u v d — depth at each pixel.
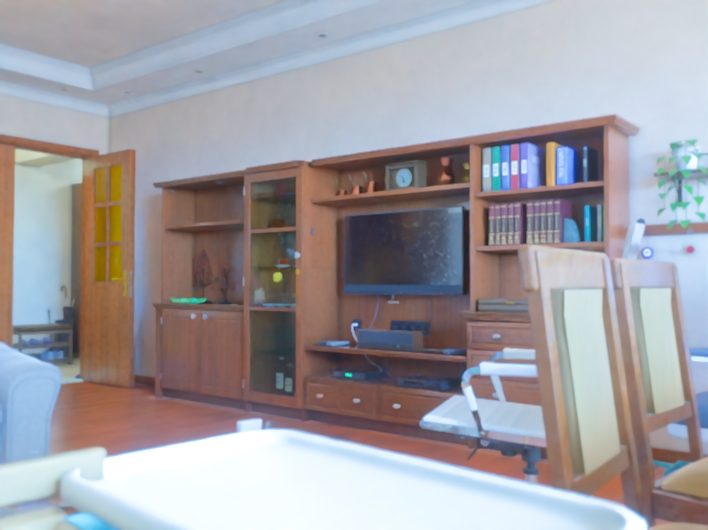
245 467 0.650
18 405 2.958
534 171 3.806
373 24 4.557
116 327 6.149
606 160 3.415
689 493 1.537
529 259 1.086
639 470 1.598
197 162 5.892
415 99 4.530
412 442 3.956
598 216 3.560
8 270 5.943
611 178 3.436
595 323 1.265
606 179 3.413
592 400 1.189
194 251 5.843
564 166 3.649
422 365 4.417
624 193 3.592
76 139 6.445
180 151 6.037
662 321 1.764
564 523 0.500
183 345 5.334
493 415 2.383
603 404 1.232
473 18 4.265
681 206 3.283
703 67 3.474
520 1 4.069
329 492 0.572
